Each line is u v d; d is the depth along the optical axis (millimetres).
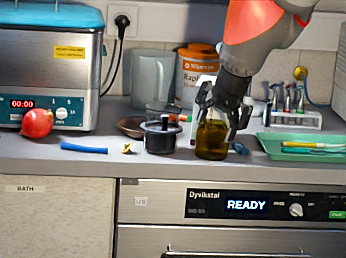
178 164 2112
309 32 2648
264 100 2734
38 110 2184
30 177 2099
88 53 2212
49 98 2228
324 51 2720
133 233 2165
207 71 2543
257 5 1981
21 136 2221
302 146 2308
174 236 2180
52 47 2198
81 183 2118
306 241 2226
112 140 2248
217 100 2136
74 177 2112
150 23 2585
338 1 2683
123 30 2543
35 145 2162
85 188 2122
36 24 2175
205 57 2528
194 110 2232
